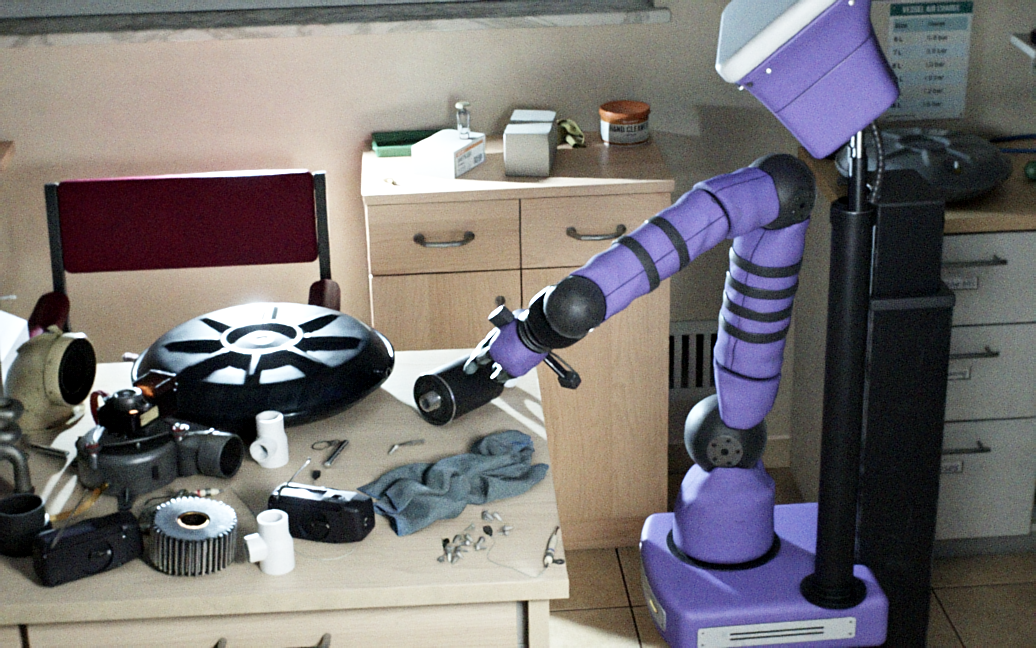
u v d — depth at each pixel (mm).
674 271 2234
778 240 2315
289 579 2156
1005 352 3422
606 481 3628
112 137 3626
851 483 2350
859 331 2266
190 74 3589
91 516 2312
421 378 2529
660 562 2519
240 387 2483
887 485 2465
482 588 2140
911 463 2456
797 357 3883
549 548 2191
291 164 3677
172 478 2384
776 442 4006
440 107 3656
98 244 3282
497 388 2573
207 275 3755
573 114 3684
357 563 2188
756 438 2459
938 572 3599
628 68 3656
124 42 3520
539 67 3640
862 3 2019
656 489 3644
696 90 3685
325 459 2449
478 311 3464
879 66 2096
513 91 3655
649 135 3661
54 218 3280
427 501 2271
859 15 2034
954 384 3440
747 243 2342
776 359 2418
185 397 2492
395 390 2653
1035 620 3427
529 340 2257
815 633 2425
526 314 2261
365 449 2475
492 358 2316
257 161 3669
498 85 3648
